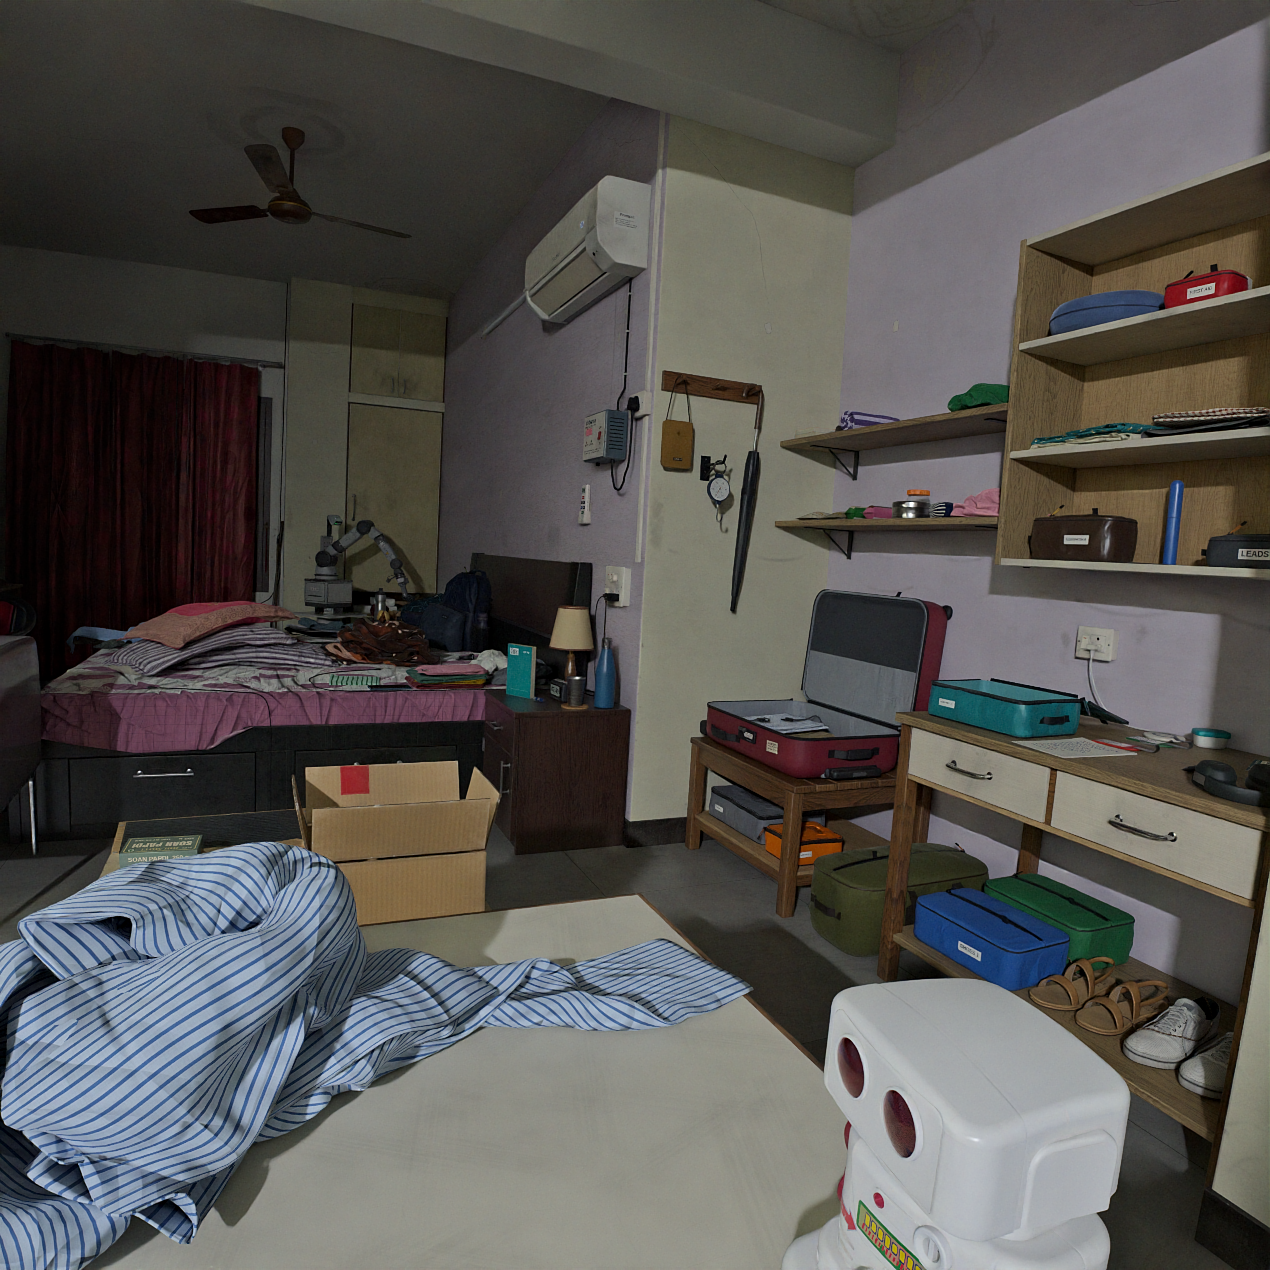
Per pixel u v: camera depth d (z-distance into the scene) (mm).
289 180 3759
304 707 3084
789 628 3285
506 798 2995
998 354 2536
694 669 3137
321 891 503
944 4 2626
